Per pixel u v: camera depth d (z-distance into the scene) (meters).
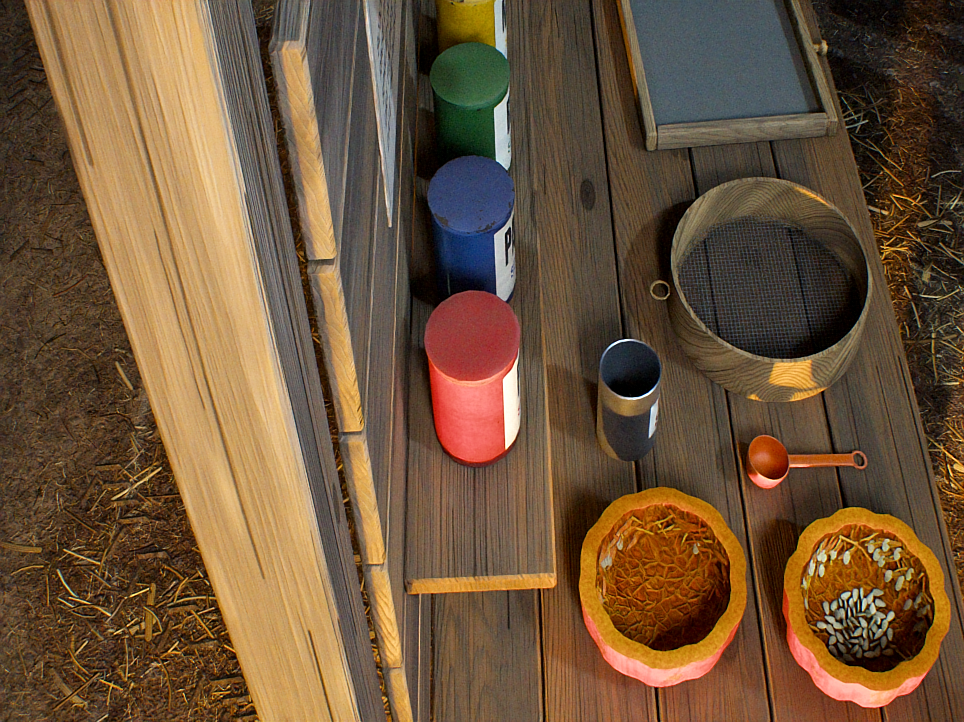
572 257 1.829
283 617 0.879
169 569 2.549
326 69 0.749
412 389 1.269
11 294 3.011
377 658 2.417
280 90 0.686
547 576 1.143
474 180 1.260
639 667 1.379
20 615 2.497
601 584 1.457
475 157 1.281
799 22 2.066
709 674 1.446
